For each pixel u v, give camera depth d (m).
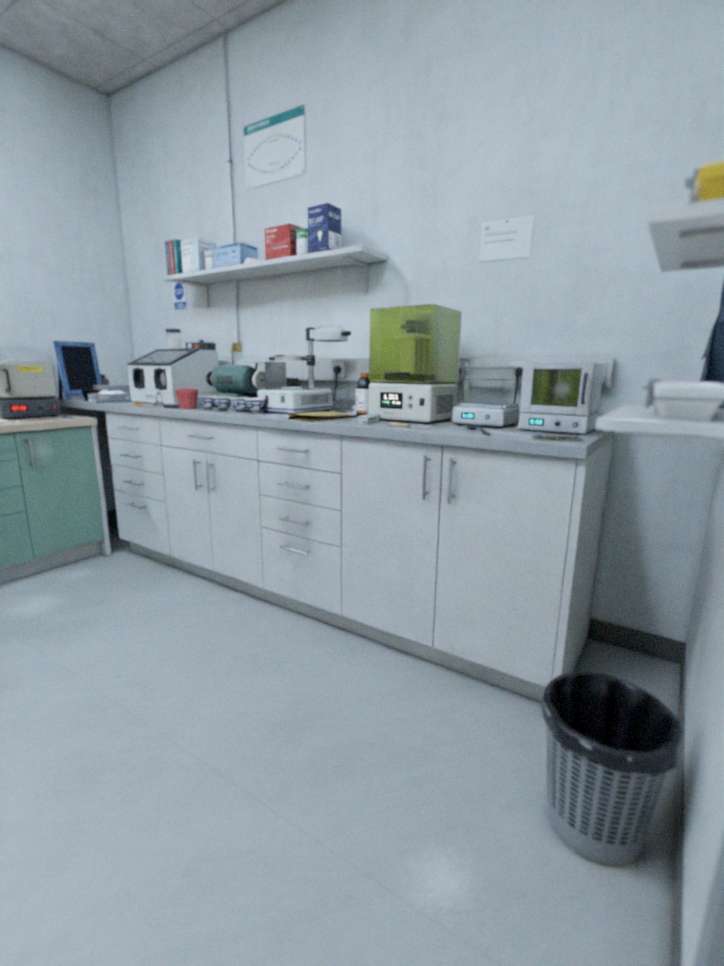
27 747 1.422
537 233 1.868
